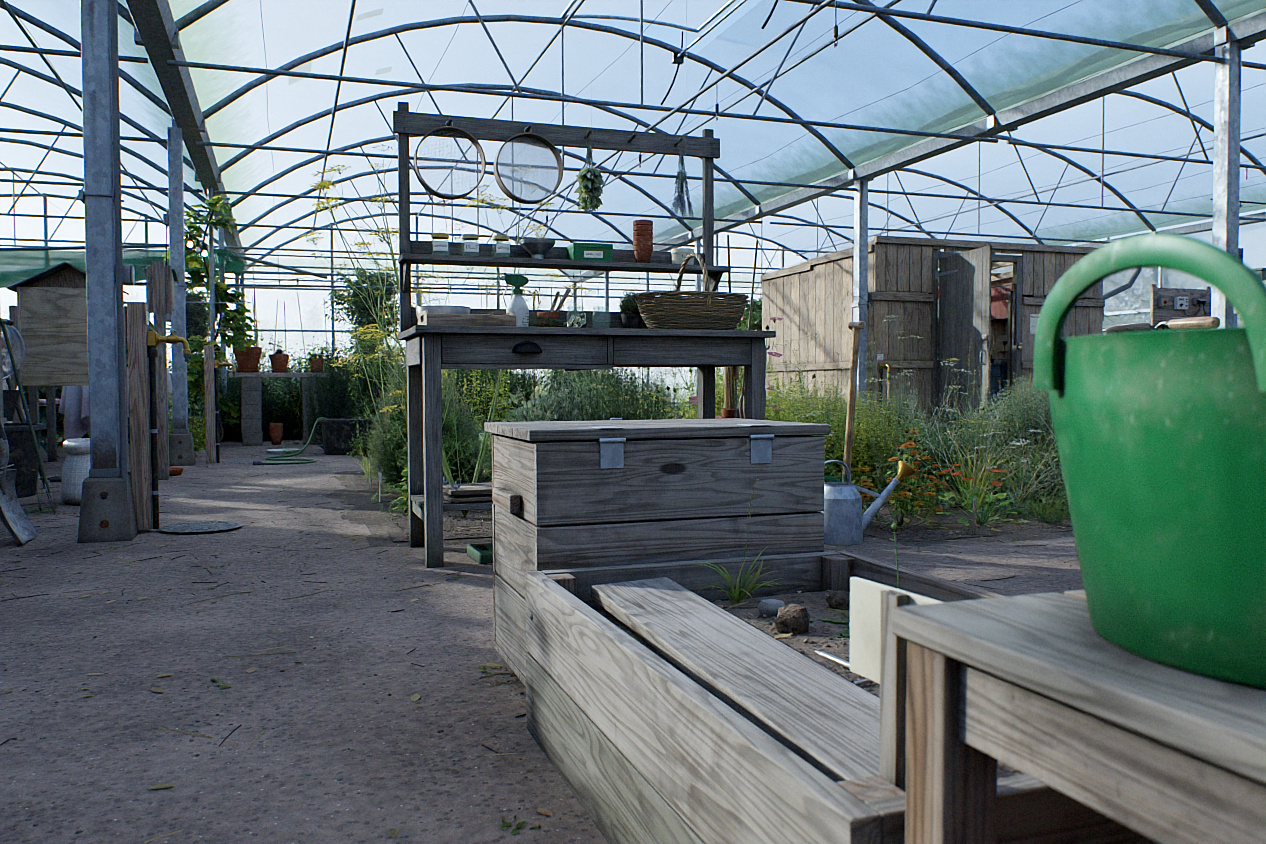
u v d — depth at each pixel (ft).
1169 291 38.623
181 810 4.532
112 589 9.535
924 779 2.217
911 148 28.202
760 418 11.875
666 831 3.533
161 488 19.199
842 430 18.258
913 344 32.762
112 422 12.623
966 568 10.471
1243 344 1.566
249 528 13.698
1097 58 21.512
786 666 3.924
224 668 6.834
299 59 25.579
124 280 12.653
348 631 7.874
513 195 12.152
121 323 12.557
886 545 12.000
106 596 9.216
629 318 12.620
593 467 5.802
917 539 12.338
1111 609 1.911
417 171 11.780
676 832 3.441
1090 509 1.922
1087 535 1.959
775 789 2.731
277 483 20.139
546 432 5.702
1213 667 1.699
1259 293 1.512
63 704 6.059
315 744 5.375
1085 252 34.882
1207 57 18.643
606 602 5.208
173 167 24.626
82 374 20.429
